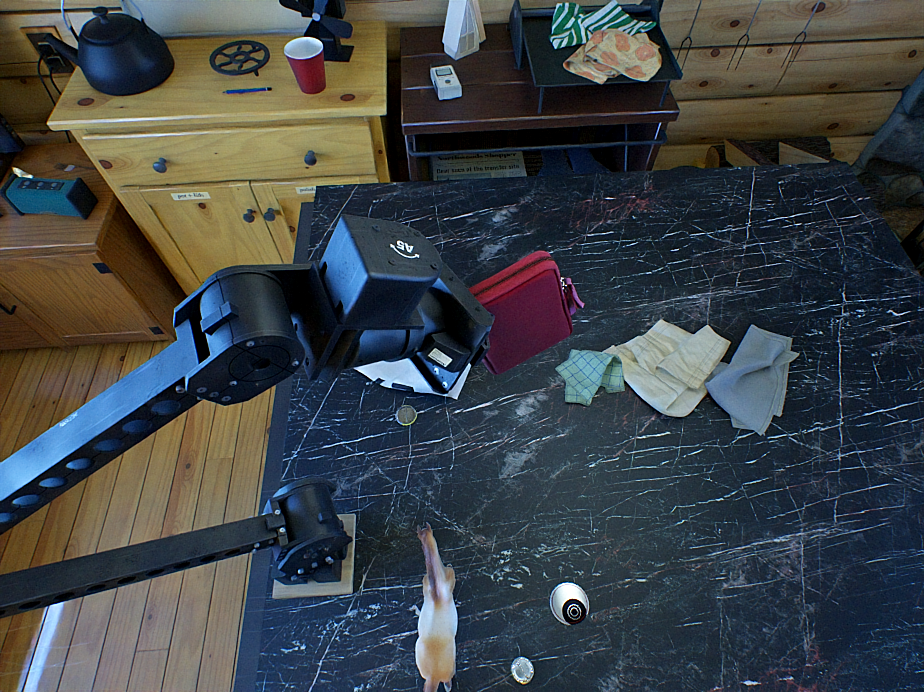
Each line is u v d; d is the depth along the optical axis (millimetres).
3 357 1951
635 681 759
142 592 1537
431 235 1209
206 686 1416
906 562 841
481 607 809
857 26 1665
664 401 957
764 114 1902
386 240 378
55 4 1463
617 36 1300
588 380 1005
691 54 1713
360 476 916
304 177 1518
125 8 1411
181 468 1729
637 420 969
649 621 799
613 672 765
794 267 1156
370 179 1514
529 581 828
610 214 1242
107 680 1424
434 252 397
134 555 595
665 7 1577
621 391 1000
